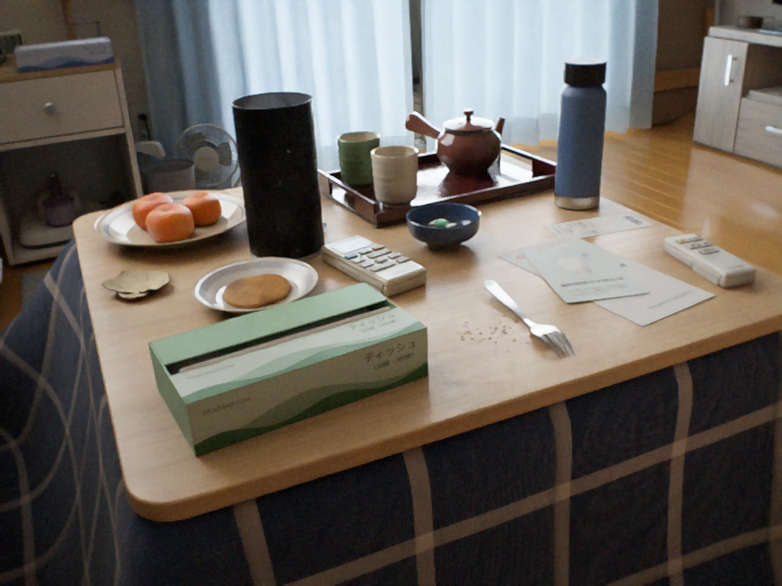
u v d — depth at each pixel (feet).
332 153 8.315
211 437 2.038
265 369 2.104
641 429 2.466
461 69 8.595
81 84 6.184
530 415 2.298
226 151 7.285
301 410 2.159
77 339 3.518
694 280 2.891
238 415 2.057
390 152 3.739
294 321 2.357
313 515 2.045
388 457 2.133
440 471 2.180
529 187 3.859
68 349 3.653
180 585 1.905
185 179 6.829
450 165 4.094
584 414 2.357
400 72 8.203
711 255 2.931
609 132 9.899
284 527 2.018
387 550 2.187
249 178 3.067
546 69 9.081
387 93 8.361
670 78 9.914
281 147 2.979
